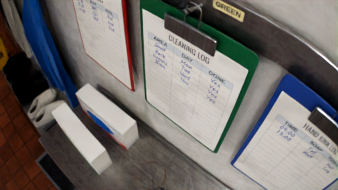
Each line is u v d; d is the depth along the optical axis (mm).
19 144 1765
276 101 336
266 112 366
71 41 901
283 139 368
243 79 357
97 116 801
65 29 872
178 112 560
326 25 235
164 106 591
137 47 587
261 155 437
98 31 594
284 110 332
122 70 630
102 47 633
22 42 1441
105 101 806
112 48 595
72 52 972
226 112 435
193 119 532
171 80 499
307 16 252
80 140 716
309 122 305
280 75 345
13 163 1644
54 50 943
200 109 489
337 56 244
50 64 1212
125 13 469
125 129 745
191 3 337
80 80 1138
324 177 327
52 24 958
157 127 811
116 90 866
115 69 658
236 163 520
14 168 1617
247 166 496
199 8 334
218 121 470
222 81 394
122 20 488
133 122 761
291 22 278
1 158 1648
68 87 1136
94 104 798
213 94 431
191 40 377
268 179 467
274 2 279
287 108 326
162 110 611
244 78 355
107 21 532
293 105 314
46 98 1621
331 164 300
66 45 978
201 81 433
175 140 775
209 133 521
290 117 331
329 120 265
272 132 379
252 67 334
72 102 1202
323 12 227
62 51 1077
